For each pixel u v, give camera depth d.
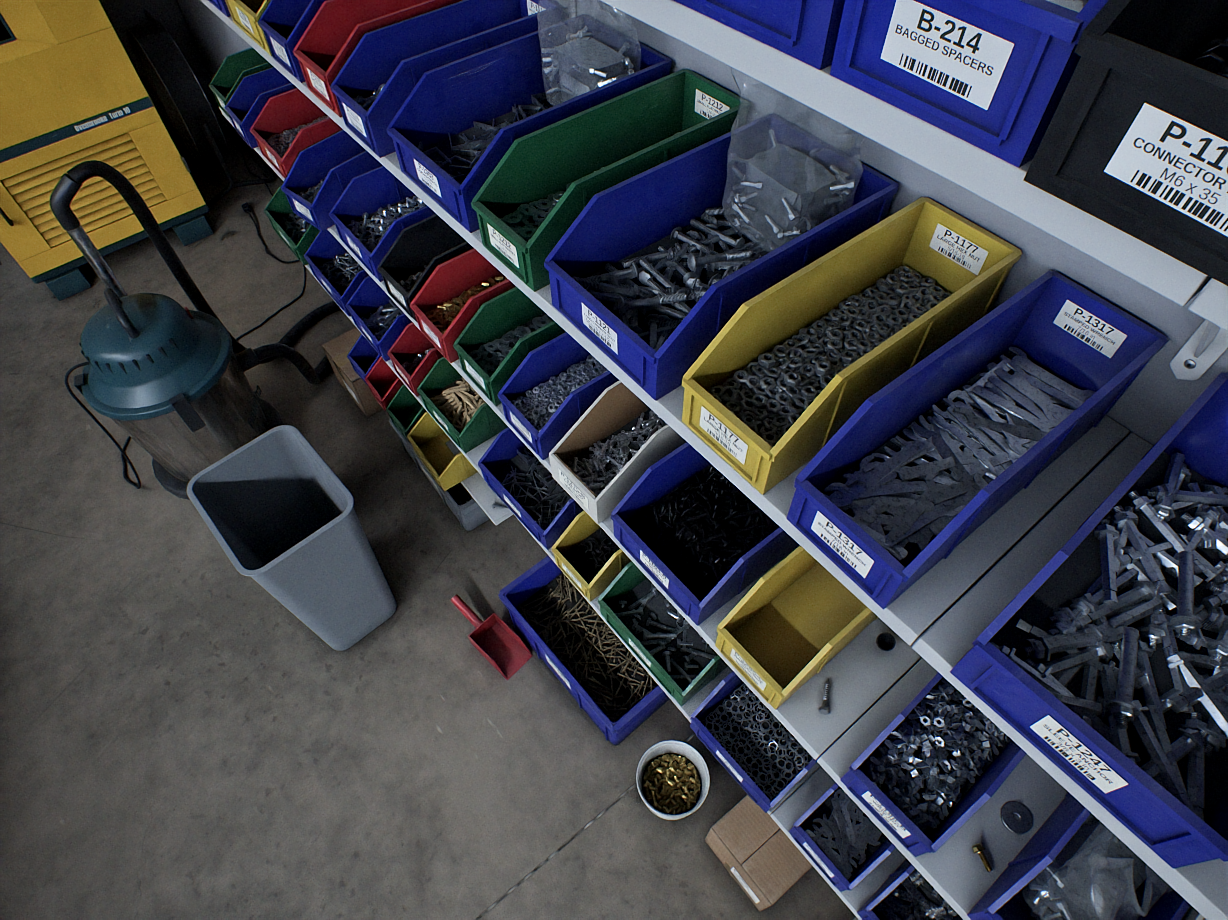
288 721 1.700
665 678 1.127
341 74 0.902
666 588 0.903
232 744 1.671
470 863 1.515
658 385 0.640
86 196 2.468
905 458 0.578
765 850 1.374
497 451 1.392
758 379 0.623
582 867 1.505
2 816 1.585
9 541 2.015
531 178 0.773
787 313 0.628
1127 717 0.444
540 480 1.392
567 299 0.697
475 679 1.750
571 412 1.005
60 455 2.194
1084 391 0.614
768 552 0.874
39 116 2.229
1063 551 0.442
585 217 0.678
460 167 0.836
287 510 1.734
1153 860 0.436
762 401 0.611
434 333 1.124
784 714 0.819
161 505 2.074
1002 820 0.746
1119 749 0.445
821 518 0.535
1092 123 0.251
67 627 1.855
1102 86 0.242
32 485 2.129
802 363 0.631
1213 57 0.277
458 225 0.823
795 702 0.826
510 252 0.741
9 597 1.910
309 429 2.226
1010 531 0.566
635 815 1.562
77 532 2.027
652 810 1.479
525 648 1.774
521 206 0.780
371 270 1.273
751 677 0.826
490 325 1.122
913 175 0.665
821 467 0.538
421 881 1.497
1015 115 0.274
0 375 2.407
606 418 1.007
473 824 1.559
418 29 0.926
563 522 1.303
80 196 2.447
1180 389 0.570
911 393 0.559
